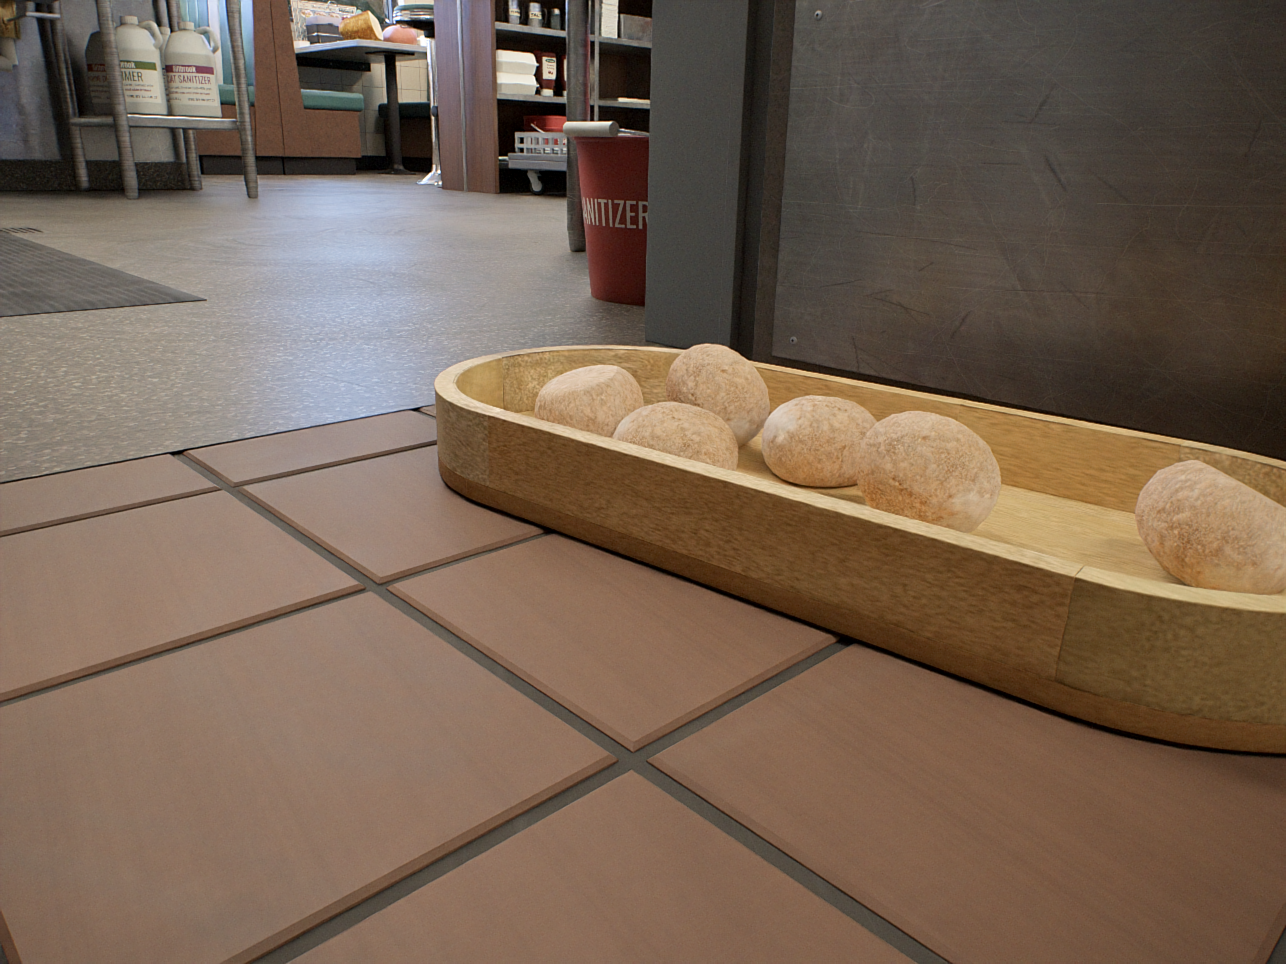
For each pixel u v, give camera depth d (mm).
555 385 516
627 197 1073
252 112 5127
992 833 257
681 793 273
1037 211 572
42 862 238
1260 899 236
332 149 5480
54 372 731
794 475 478
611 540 425
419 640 349
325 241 1766
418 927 221
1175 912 231
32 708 301
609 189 1081
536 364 605
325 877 235
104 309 1006
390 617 365
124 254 1488
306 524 453
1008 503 468
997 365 611
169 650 343
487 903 229
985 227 597
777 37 673
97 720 296
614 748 293
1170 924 228
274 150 5246
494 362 580
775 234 711
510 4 3716
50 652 335
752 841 255
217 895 229
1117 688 297
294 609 374
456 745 288
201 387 698
